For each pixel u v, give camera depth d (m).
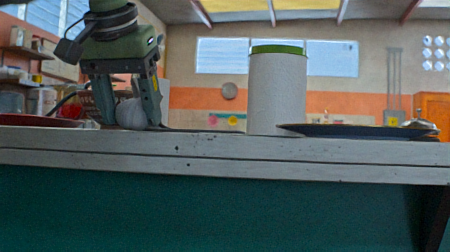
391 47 8.164
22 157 0.680
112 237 0.816
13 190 0.839
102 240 0.818
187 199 0.803
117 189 0.817
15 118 0.785
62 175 0.829
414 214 0.761
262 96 0.970
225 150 0.647
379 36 8.220
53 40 4.622
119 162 0.663
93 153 0.668
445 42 8.110
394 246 0.764
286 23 8.405
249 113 0.994
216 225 0.797
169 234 0.805
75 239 0.823
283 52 0.961
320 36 8.334
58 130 0.674
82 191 0.824
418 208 0.761
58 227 0.827
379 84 8.200
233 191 0.795
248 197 0.792
